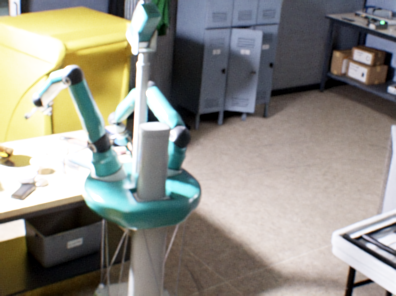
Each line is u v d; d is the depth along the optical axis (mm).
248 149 6272
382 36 7342
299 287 4264
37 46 4185
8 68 4422
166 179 3105
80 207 4137
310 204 5350
